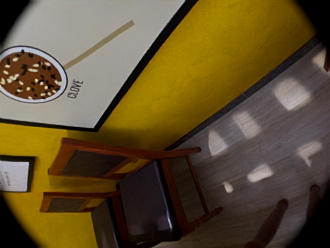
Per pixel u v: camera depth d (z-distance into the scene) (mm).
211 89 740
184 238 1116
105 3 302
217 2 390
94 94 509
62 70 398
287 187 717
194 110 862
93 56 397
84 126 637
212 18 429
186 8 361
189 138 1205
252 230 798
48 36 314
